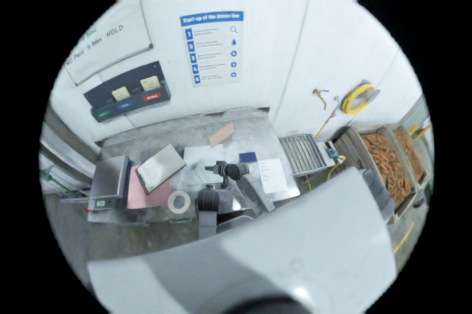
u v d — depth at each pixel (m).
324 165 1.287
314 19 0.433
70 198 1.294
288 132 1.384
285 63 0.697
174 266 0.071
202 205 0.393
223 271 0.071
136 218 0.638
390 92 0.919
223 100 0.886
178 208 0.684
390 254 0.062
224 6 0.378
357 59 0.633
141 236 1.317
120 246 1.210
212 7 0.374
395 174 1.017
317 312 0.050
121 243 1.232
